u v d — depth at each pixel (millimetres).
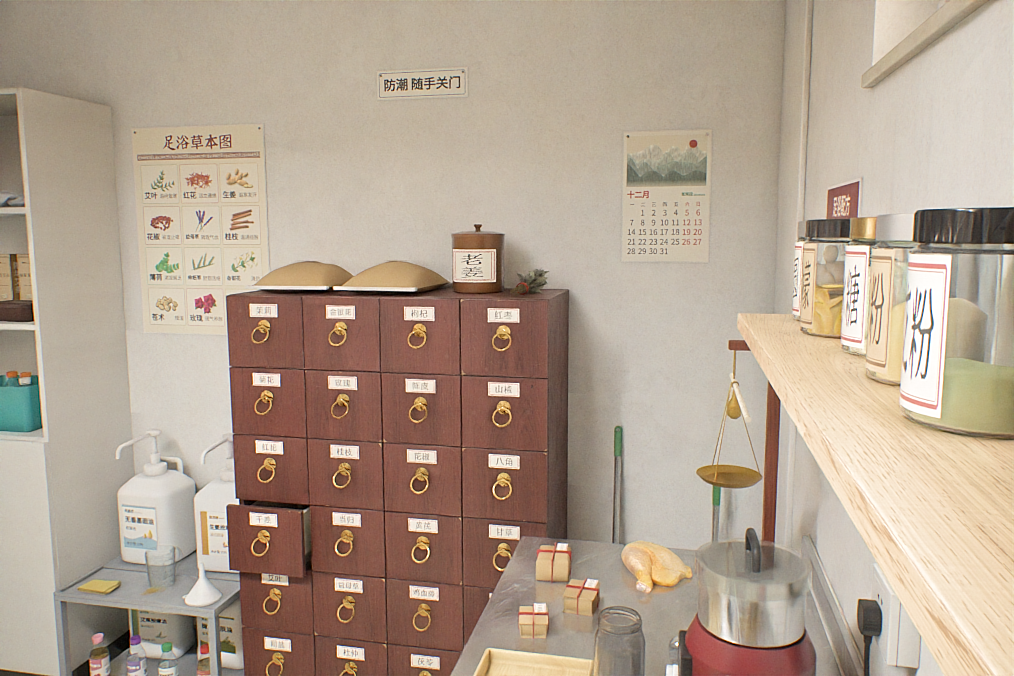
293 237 2612
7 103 2513
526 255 2452
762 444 2370
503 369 2096
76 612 2593
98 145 2640
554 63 2361
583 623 1341
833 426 473
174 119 2652
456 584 2208
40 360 2430
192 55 2609
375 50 2474
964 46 787
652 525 2473
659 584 1482
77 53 2699
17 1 2723
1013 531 307
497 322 2083
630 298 2400
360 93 2502
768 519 1442
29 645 2553
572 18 2334
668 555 1534
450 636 2227
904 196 985
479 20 2393
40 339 2420
